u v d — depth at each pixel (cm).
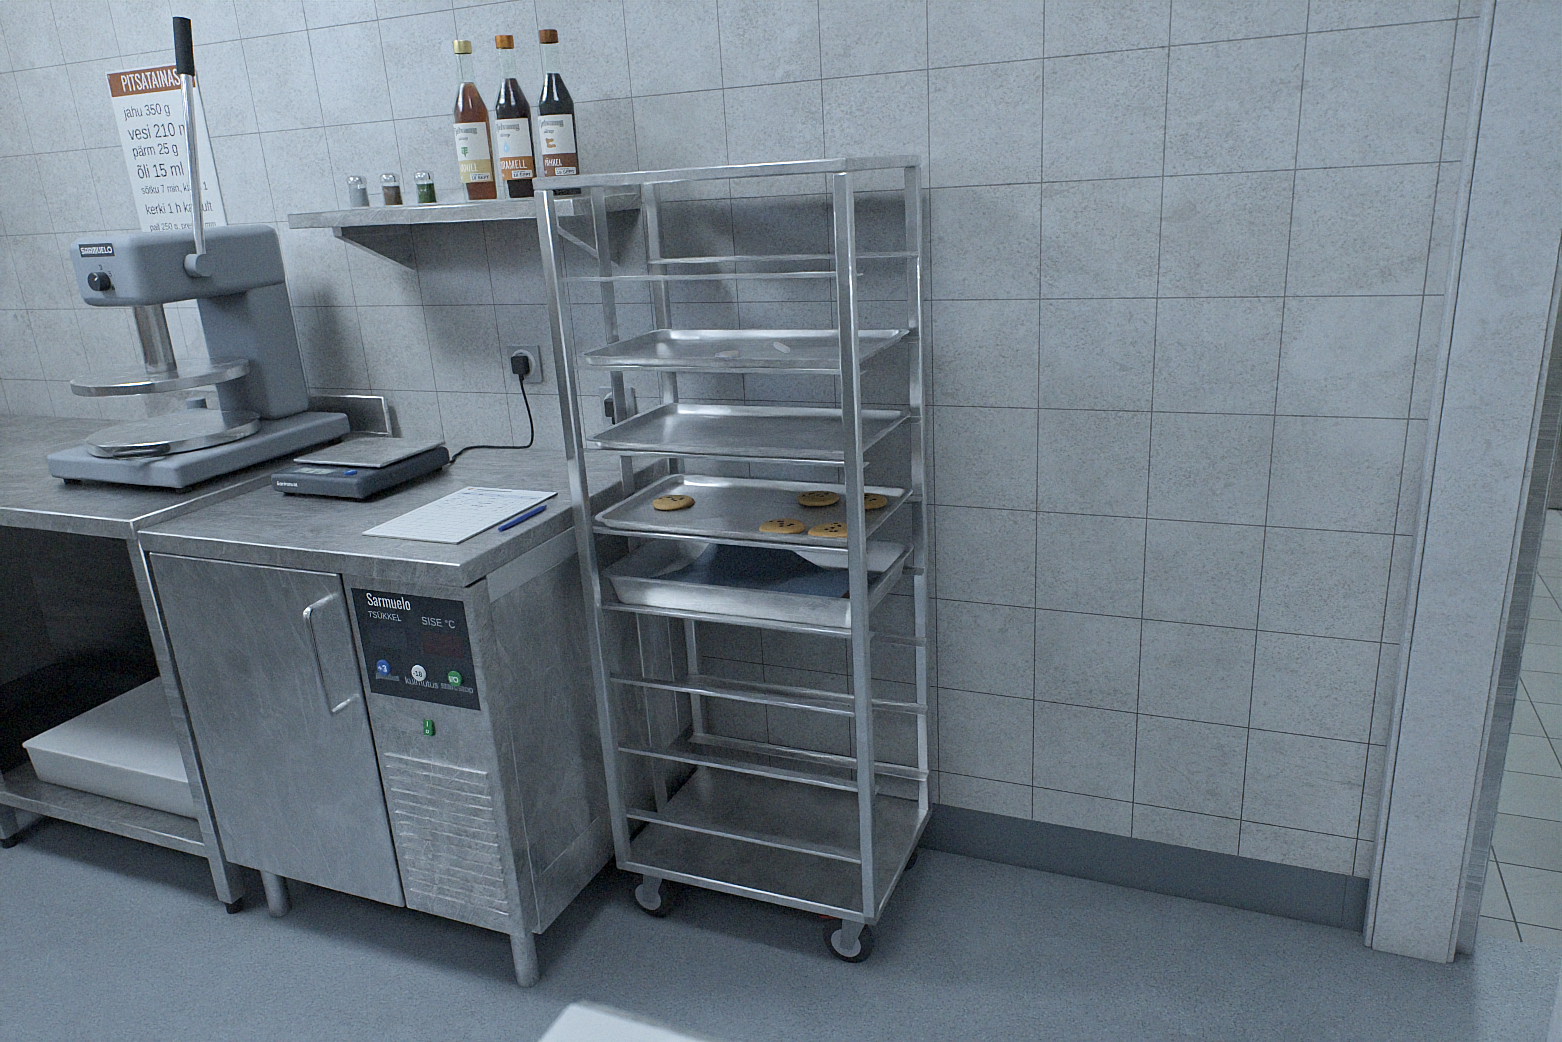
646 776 235.2
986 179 193.1
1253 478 190.9
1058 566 209.8
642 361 186.5
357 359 263.0
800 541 185.4
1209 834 214.6
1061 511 206.3
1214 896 217.8
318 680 190.3
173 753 247.3
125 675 338.9
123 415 302.5
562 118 204.6
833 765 231.9
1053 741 221.7
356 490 210.9
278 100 248.4
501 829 191.3
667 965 210.9
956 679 226.0
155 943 226.2
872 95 196.3
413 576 178.7
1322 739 200.2
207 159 261.4
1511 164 158.8
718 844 222.3
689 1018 197.3
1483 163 160.1
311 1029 200.2
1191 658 205.2
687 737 251.9
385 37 232.3
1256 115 173.8
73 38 267.0
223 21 247.7
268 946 223.2
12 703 336.7
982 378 204.4
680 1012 198.8
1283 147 173.7
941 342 205.3
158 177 269.4
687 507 210.2
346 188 248.6
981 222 195.7
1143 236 185.9
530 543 190.9
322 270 258.7
